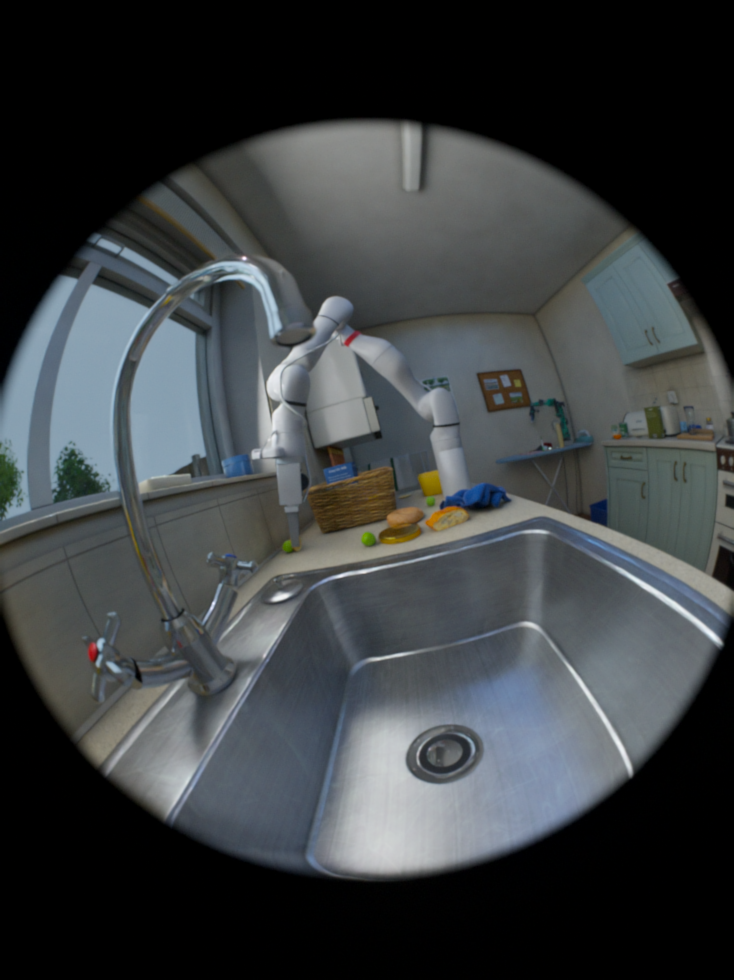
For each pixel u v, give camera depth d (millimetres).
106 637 64
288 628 240
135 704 85
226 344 667
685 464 388
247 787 64
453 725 190
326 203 484
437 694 252
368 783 128
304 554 505
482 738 156
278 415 461
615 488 1075
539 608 301
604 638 142
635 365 724
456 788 98
